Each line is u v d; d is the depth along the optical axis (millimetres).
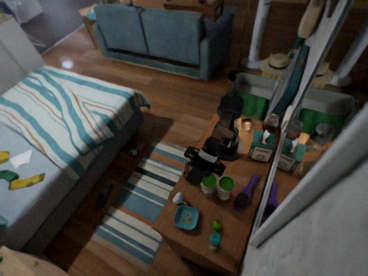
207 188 979
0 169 1688
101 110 1945
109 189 2051
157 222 1045
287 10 3877
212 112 2552
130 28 2766
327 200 289
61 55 3820
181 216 1043
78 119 1867
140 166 2205
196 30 2345
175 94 2821
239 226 989
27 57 3266
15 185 1561
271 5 4067
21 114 2024
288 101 1296
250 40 3406
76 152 1669
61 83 2228
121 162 2271
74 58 3700
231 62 3107
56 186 1606
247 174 1141
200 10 3446
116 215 1921
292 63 1631
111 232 1836
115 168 2234
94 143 1746
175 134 2415
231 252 929
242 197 1048
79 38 4145
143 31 2726
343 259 206
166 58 2882
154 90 2920
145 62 3092
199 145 1291
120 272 1652
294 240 370
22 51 3177
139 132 2496
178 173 2105
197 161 714
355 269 181
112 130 1948
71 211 1851
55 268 1552
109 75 3262
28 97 2176
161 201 1953
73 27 4491
